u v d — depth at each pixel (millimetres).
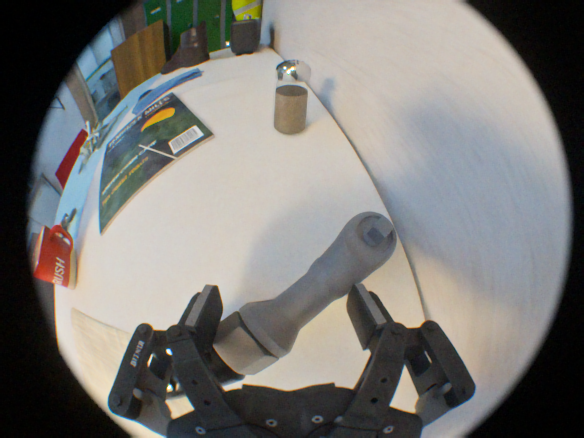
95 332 55
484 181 65
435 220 118
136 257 121
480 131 55
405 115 118
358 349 109
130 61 326
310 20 171
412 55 74
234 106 223
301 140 194
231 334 78
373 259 107
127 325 88
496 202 57
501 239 54
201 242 136
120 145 183
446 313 104
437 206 114
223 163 172
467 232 86
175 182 159
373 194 169
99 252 111
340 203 161
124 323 87
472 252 82
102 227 120
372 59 119
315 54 220
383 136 157
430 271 128
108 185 146
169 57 786
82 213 124
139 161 165
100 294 89
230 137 190
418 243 142
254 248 138
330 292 99
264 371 97
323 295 97
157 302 108
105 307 85
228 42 327
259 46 466
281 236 144
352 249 107
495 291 54
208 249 134
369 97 154
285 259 137
